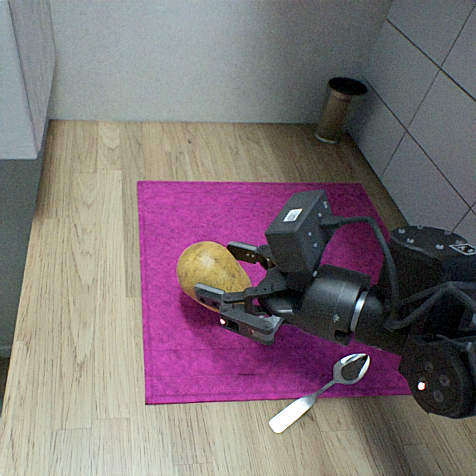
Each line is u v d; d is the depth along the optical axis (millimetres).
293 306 426
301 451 459
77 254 620
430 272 330
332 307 397
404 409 498
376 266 639
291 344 540
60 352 516
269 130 874
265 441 463
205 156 800
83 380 494
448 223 624
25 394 479
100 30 731
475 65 569
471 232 584
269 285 445
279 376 510
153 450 449
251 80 823
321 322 407
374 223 350
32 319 543
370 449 465
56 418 464
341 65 816
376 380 515
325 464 452
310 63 808
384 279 373
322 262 637
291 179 772
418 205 685
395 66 731
